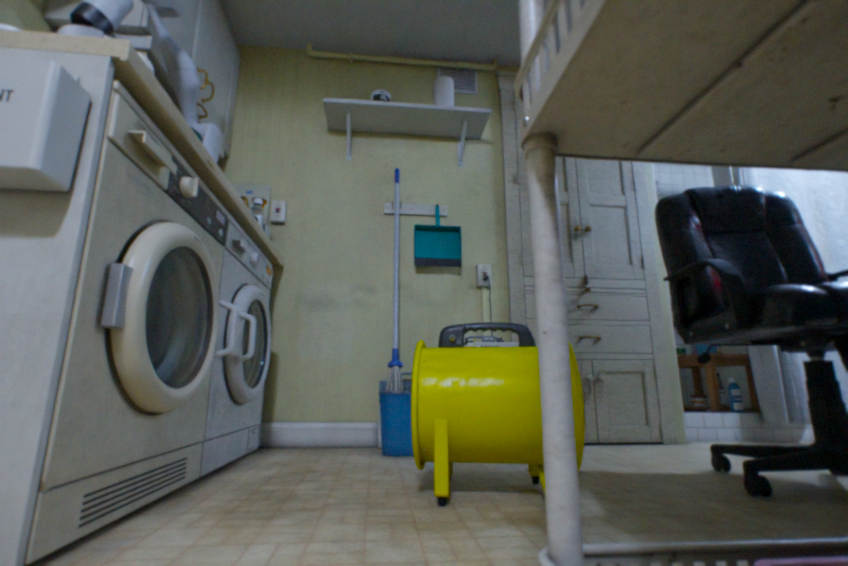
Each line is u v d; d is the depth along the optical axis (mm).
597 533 797
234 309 1206
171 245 909
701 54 211
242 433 1577
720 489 1158
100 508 768
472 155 2334
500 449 1012
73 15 992
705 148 292
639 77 226
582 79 227
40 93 652
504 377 1020
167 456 1008
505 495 1080
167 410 938
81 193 712
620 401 2112
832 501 1049
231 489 1124
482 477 1301
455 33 2261
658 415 2108
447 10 2124
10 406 634
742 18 191
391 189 2243
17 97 647
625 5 184
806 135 278
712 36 200
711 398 2396
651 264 2282
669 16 189
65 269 684
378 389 2018
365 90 2353
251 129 2235
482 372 1036
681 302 1504
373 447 1947
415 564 652
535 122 264
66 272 683
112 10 1033
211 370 1267
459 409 1003
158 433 960
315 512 922
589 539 765
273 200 2126
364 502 1007
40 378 646
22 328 659
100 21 1013
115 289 757
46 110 651
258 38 2298
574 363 991
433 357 1094
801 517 914
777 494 1111
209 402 1252
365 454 1747
